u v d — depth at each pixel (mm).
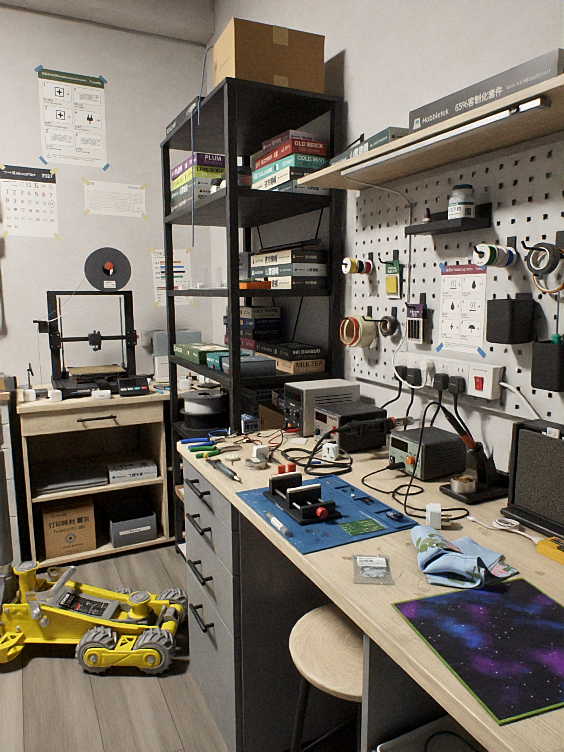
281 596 1308
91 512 2399
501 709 559
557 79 828
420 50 1403
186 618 1928
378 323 1653
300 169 1716
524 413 1168
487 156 1234
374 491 1179
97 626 1759
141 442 2904
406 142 1151
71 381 2491
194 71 2824
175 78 2787
